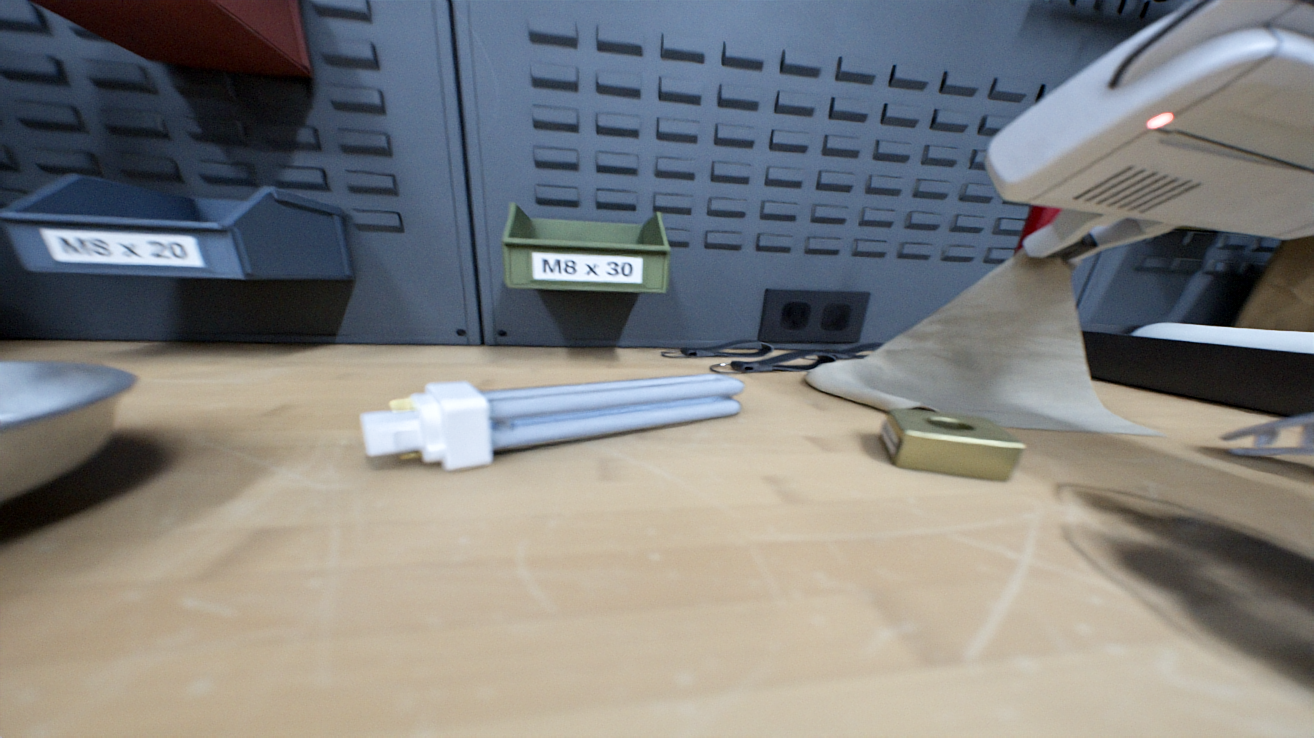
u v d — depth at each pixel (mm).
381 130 358
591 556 109
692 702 72
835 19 377
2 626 82
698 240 430
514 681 75
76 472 143
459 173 378
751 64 378
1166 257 520
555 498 138
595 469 160
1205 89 137
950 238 469
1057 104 164
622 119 377
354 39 335
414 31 338
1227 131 157
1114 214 202
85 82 321
